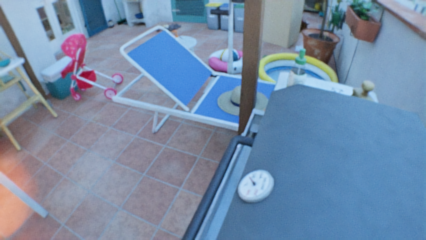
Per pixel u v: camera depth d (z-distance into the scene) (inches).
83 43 77.89
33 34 79.51
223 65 95.75
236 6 132.35
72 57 73.44
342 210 11.44
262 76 79.97
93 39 152.13
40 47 84.67
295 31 121.88
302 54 23.65
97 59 121.09
